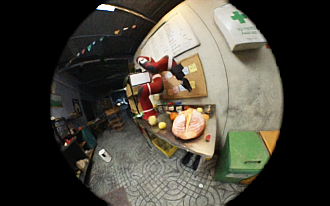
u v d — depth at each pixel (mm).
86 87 1586
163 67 376
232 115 348
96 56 772
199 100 560
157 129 419
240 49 132
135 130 1811
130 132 1712
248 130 215
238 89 270
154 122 468
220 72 343
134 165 601
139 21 516
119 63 1880
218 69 345
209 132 249
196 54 405
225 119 405
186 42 407
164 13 426
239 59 183
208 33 243
